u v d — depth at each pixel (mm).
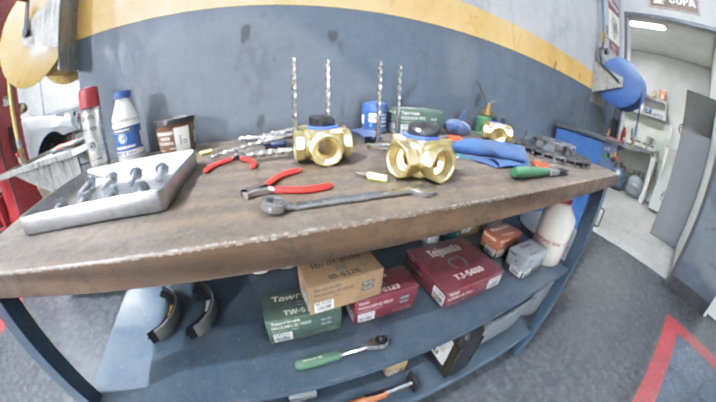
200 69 558
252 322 551
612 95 1005
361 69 700
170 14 461
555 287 734
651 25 1180
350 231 251
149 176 383
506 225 813
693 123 977
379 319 570
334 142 412
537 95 976
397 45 697
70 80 541
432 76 778
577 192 412
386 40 681
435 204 288
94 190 331
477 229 908
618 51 1113
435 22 694
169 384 375
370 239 263
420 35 702
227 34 542
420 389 690
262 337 514
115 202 235
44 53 333
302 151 410
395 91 764
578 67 1007
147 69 503
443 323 548
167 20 465
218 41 542
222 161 431
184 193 317
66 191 298
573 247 662
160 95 547
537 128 1065
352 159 455
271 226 241
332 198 286
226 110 630
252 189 304
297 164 427
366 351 491
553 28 839
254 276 699
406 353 482
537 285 631
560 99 1048
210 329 518
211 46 542
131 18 421
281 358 470
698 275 702
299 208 270
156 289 612
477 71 822
